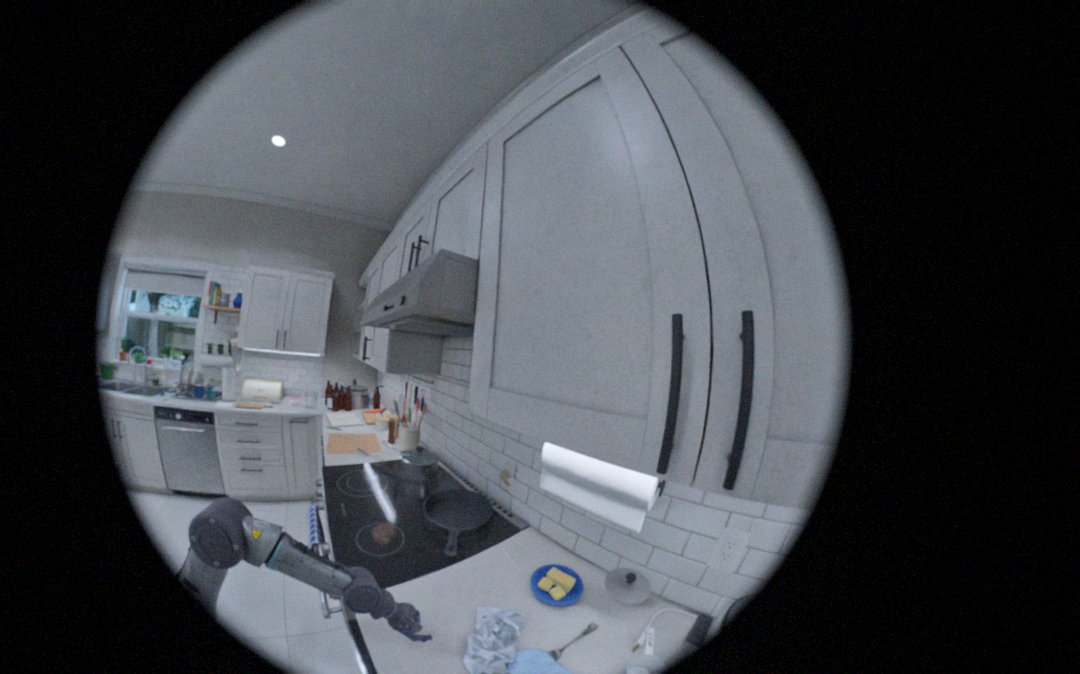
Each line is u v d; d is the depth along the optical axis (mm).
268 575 747
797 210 91
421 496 862
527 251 443
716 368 177
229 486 1183
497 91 939
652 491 271
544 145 412
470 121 1185
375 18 454
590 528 531
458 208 703
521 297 447
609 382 292
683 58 140
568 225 365
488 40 621
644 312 259
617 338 289
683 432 198
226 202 1501
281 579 765
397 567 473
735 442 128
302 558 199
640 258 264
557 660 211
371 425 1665
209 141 823
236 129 850
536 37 574
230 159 1102
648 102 212
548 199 403
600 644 227
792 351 111
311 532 635
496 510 792
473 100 1015
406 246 1122
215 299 1458
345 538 538
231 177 1315
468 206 651
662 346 232
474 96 985
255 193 1649
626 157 268
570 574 450
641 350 260
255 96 673
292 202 1927
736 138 129
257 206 1730
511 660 220
